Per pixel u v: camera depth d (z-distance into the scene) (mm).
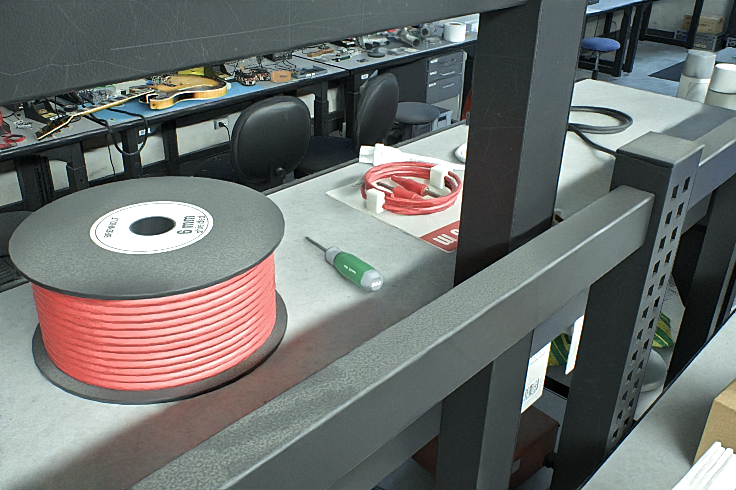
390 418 400
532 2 494
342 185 853
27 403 496
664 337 1821
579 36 548
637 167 619
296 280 654
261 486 331
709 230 1235
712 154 708
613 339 693
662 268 678
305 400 364
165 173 4570
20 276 2970
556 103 557
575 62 558
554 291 518
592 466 762
